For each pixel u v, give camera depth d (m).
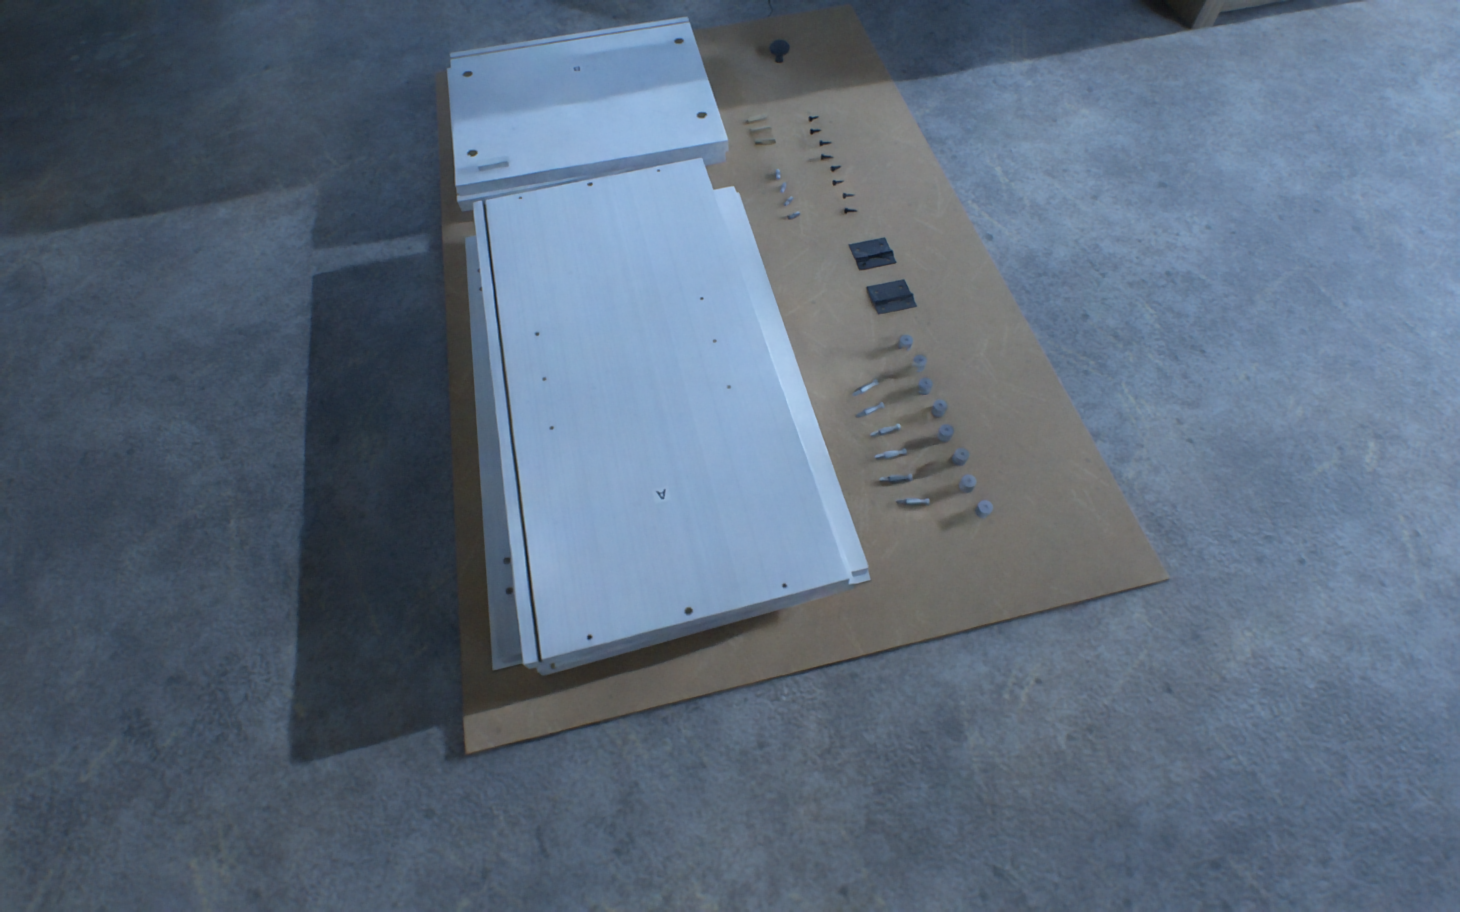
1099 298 0.895
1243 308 0.882
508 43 1.193
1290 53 1.126
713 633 0.696
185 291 0.941
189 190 1.037
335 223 0.996
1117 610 0.703
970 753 0.643
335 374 0.868
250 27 1.236
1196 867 0.596
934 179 0.999
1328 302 0.883
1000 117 1.069
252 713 0.677
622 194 0.918
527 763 0.649
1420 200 0.963
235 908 0.600
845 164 1.019
